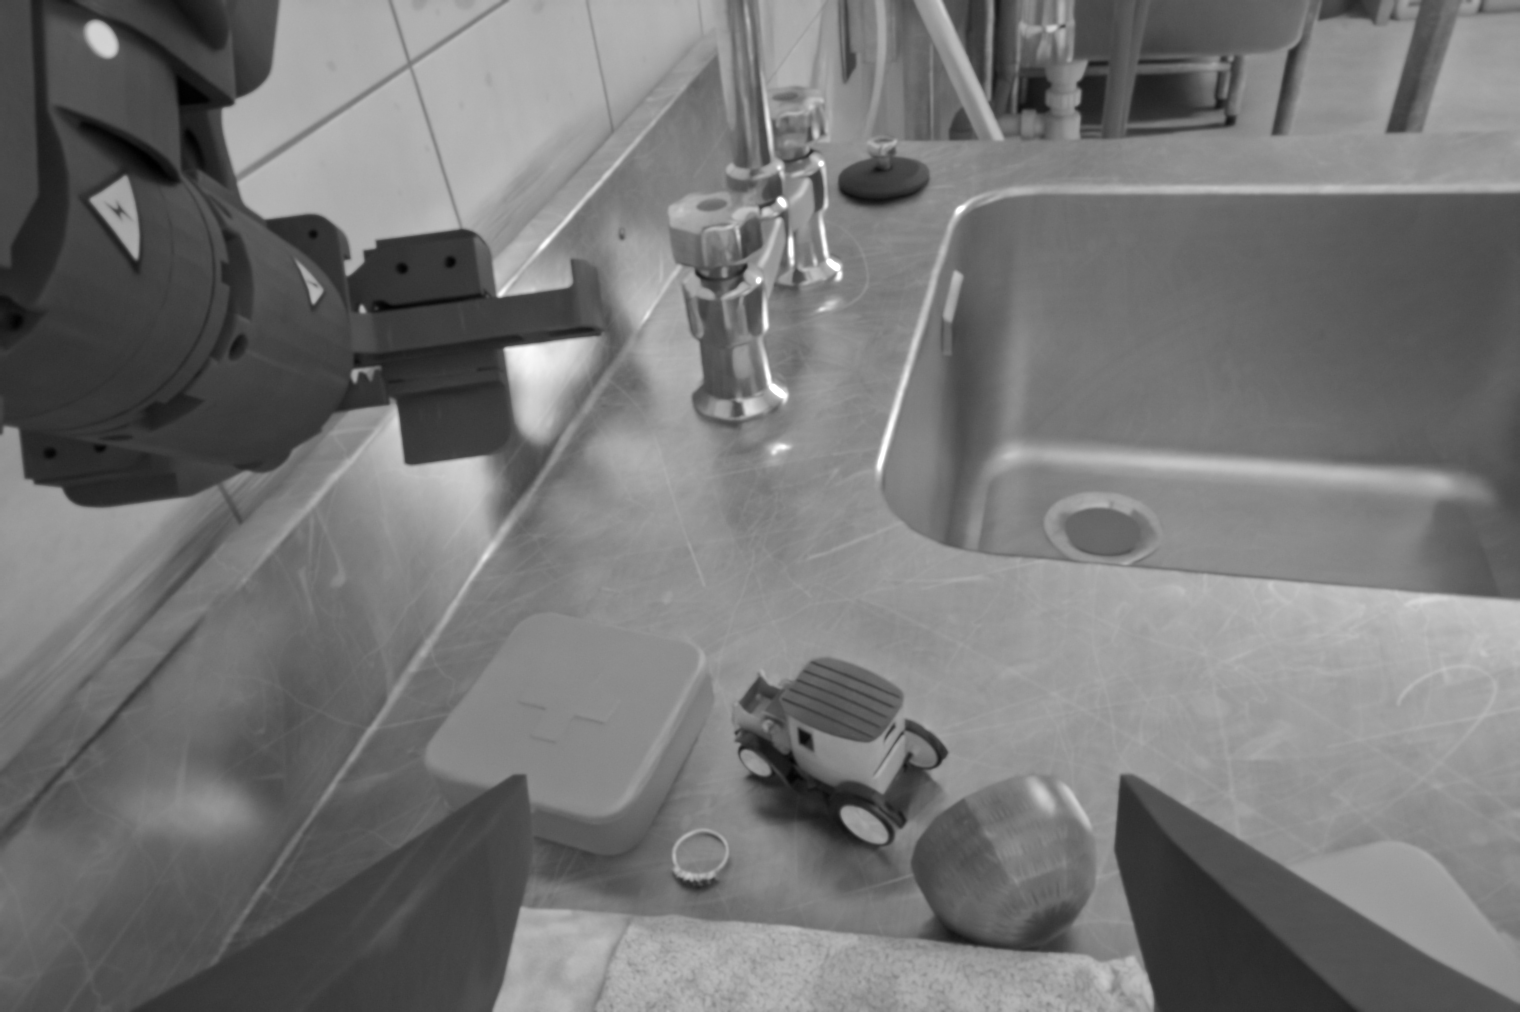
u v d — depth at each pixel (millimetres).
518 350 528
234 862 368
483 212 563
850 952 323
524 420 539
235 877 370
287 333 226
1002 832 309
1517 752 375
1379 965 82
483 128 557
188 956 352
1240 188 740
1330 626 427
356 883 97
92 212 162
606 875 372
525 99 596
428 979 96
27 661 334
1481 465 806
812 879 363
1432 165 731
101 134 172
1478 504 805
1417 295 754
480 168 557
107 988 323
